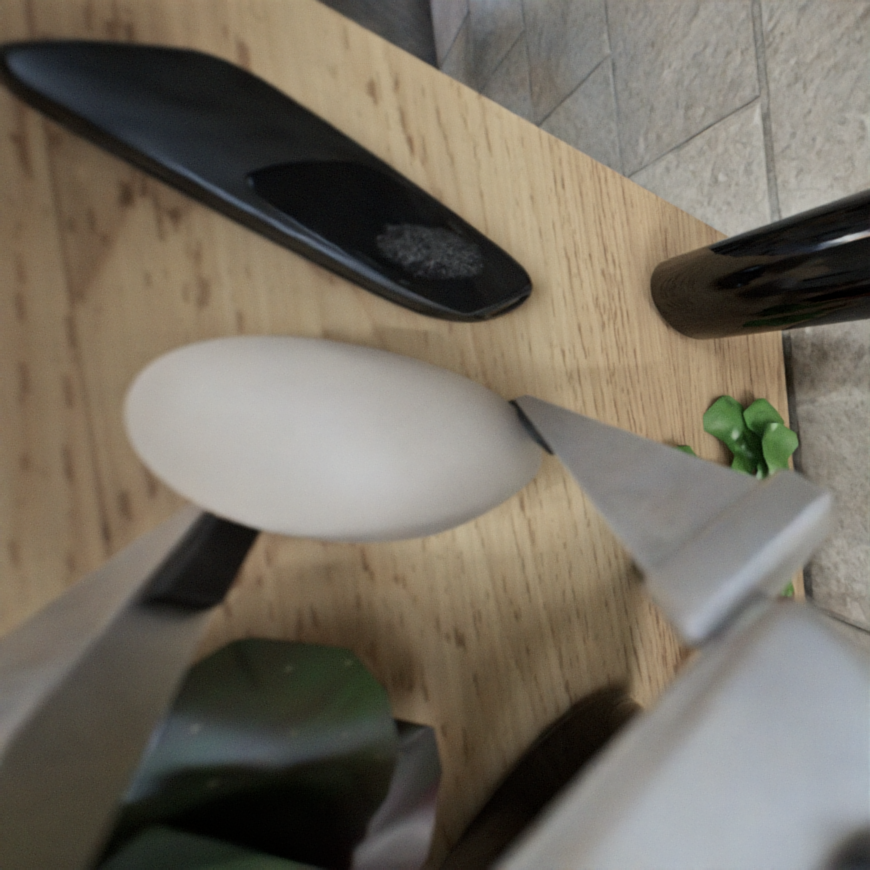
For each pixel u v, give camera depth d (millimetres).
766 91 288
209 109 60
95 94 52
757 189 296
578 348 130
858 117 244
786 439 217
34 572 52
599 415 135
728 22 300
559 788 92
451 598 93
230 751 51
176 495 61
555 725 114
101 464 56
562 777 95
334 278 79
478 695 97
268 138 65
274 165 65
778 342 281
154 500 60
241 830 52
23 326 52
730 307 138
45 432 53
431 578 90
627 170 394
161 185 62
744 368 232
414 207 82
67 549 54
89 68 52
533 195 119
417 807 69
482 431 70
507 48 537
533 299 117
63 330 54
